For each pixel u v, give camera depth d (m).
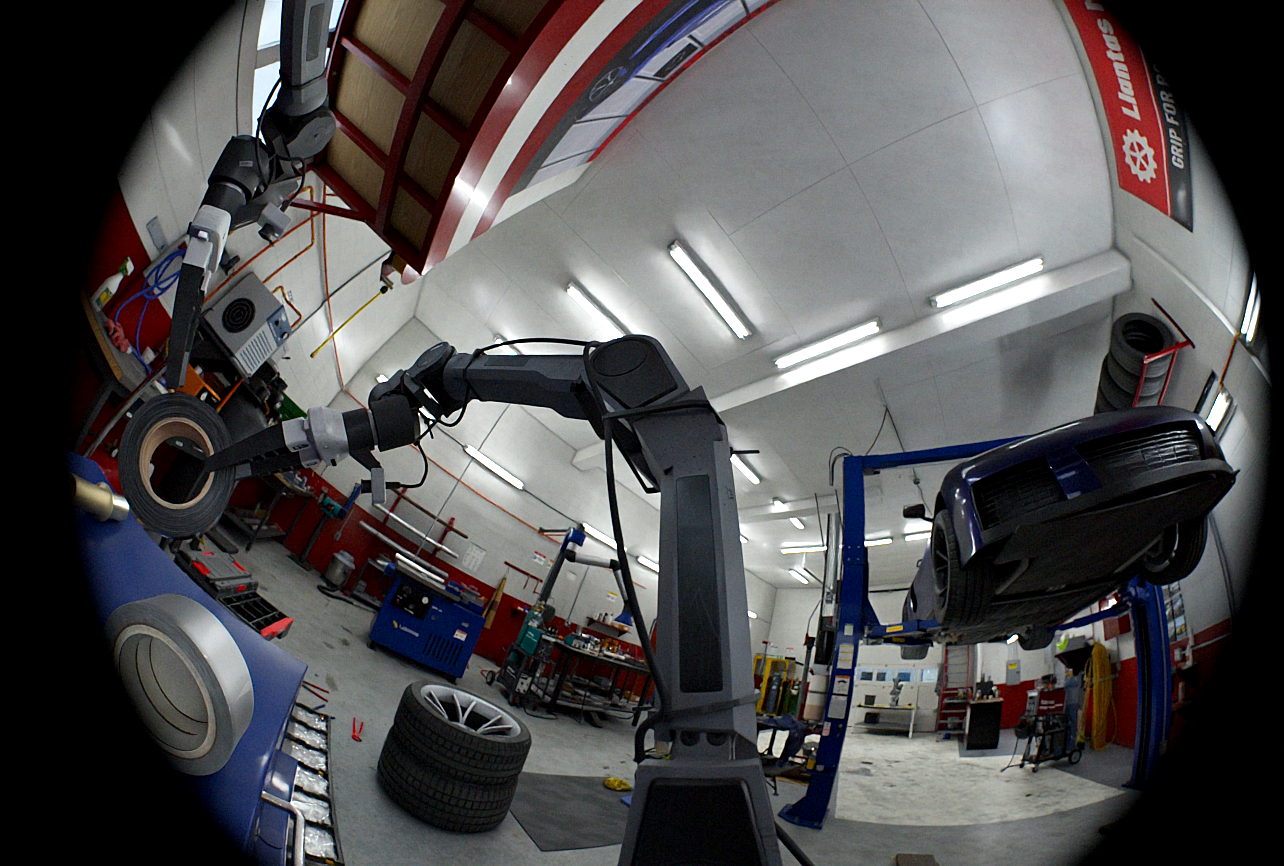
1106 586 0.884
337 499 3.374
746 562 9.225
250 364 1.108
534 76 0.777
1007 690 3.952
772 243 2.662
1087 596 1.029
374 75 0.662
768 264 2.829
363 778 0.585
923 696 5.381
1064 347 2.050
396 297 3.629
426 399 0.330
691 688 0.111
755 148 2.070
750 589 9.633
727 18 1.120
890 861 0.641
